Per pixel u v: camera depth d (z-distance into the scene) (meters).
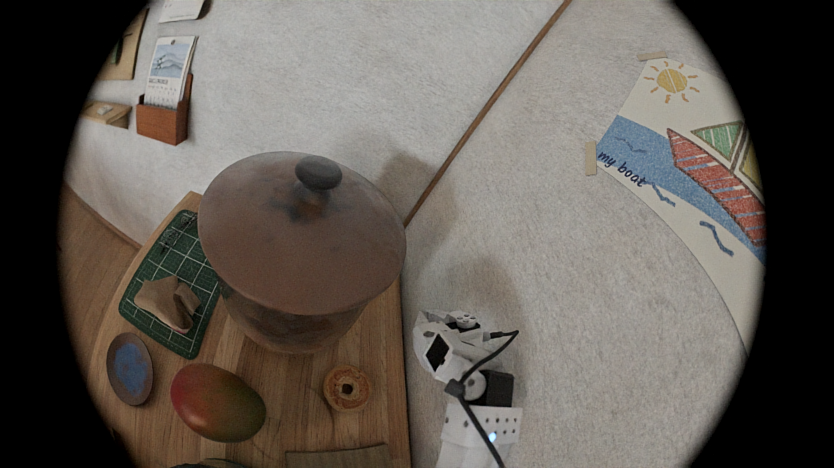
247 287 0.125
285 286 0.141
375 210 0.247
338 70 0.357
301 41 0.290
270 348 0.215
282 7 0.213
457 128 0.478
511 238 0.285
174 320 0.178
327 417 0.263
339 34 0.297
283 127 0.429
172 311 0.184
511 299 0.252
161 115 0.238
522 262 0.255
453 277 0.379
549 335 0.186
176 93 0.239
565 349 0.163
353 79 0.378
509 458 0.146
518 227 0.278
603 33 0.138
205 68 0.248
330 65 0.346
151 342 0.145
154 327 0.162
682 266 0.076
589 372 0.129
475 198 0.393
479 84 0.398
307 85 0.369
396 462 0.249
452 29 0.305
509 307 0.250
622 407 0.083
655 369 0.072
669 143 0.088
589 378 0.126
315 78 0.361
